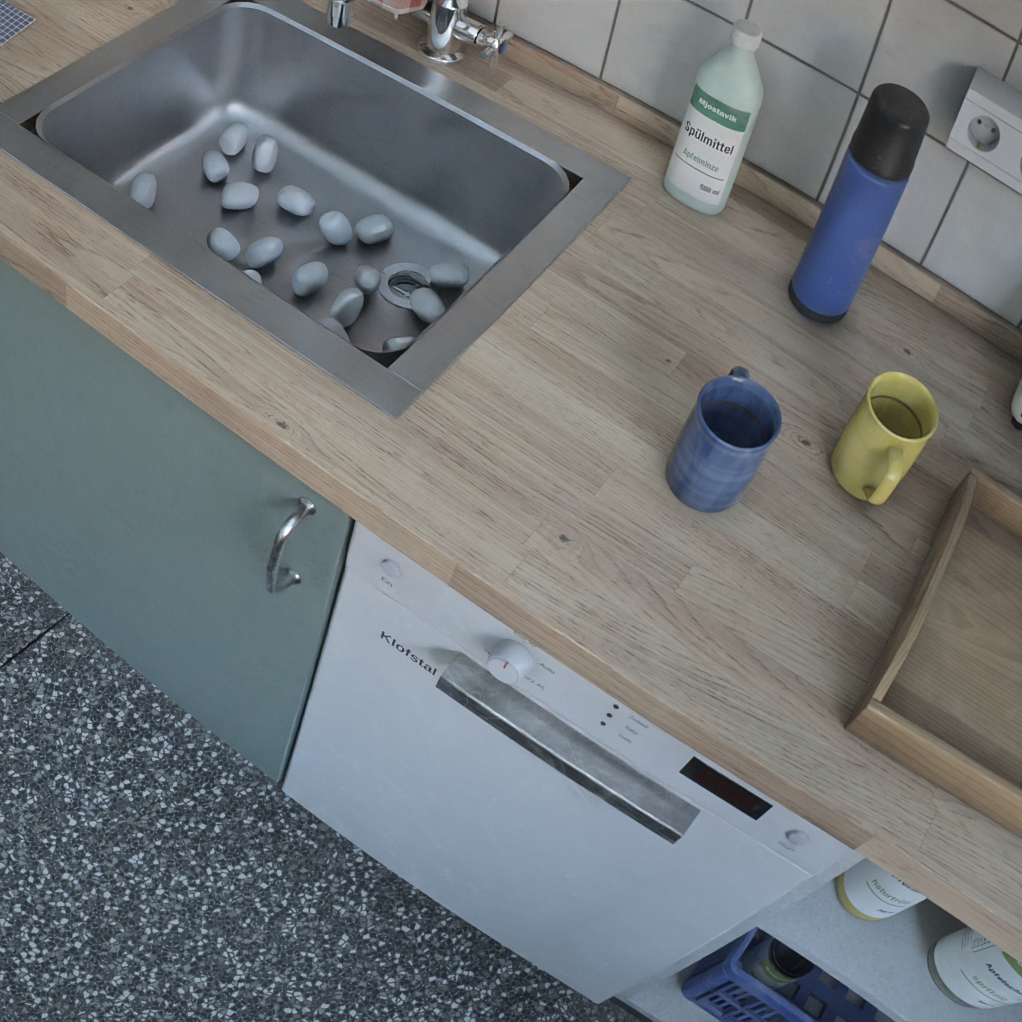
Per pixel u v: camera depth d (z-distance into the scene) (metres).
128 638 1.646
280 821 1.644
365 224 1.480
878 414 1.007
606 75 1.397
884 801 0.745
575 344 1.145
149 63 1.510
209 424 1.200
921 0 1.037
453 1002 1.382
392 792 1.328
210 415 1.190
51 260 1.237
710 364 1.118
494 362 1.131
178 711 1.793
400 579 1.089
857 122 1.160
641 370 1.117
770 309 1.168
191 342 1.157
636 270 1.216
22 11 1.559
